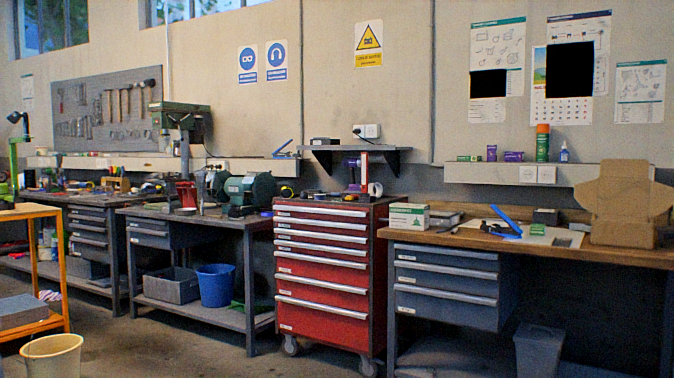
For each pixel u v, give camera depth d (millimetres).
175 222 3164
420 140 2744
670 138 2095
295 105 3207
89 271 3830
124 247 3542
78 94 4577
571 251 1768
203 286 3168
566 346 2404
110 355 2817
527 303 2493
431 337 2683
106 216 3417
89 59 4487
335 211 2467
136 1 4036
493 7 2463
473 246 1969
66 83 4706
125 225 3542
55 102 4850
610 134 2223
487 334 2623
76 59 4610
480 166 2451
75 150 4711
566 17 2281
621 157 2206
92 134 4522
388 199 2748
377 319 2485
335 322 2562
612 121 2214
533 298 2475
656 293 2172
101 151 4496
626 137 2188
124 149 4260
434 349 2522
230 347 2947
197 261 3875
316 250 2591
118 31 4206
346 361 2754
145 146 4091
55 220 5082
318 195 2622
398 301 2247
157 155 4043
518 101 2436
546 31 2336
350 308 2502
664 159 2114
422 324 2832
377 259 2451
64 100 4751
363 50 2894
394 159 2785
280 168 3092
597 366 2332
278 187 3346
